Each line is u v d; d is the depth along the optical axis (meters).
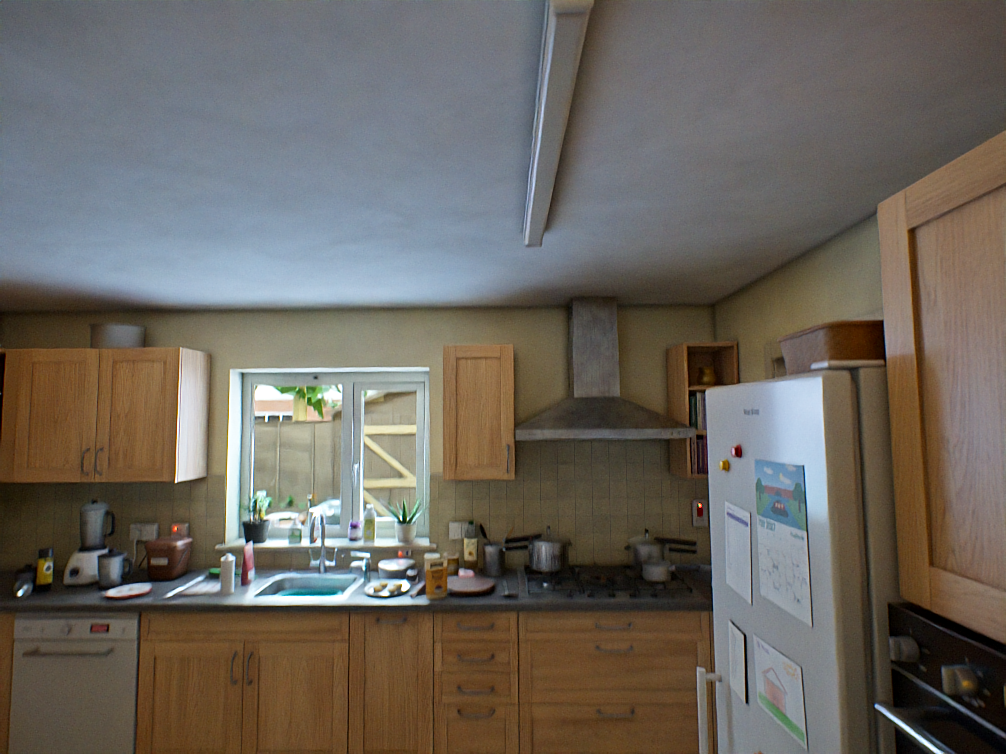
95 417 3.008
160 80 1.115
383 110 1.228
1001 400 0.759
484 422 2.982
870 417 0.987
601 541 3.226
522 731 2.606
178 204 1.747
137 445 3.001
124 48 1.019
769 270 2.575
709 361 3.282
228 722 2.629
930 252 0.883
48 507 3.289
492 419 2.983
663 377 3.299
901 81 1.136
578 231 2.024
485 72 1.097
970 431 0.810
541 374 3.312
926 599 0.887
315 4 0.915
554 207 1.794
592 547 3.225
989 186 0.766
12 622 2.678
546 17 0.918
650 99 1.193
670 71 1.098
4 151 1.400
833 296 2.119
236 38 0.995
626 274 2.627
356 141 1.363
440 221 1.912
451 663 2.640
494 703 2.618
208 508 3.274
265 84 1.130
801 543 1.071
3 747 2.636
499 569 3.065
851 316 2.010
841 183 1.627
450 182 1.601
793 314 2.413
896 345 0.950
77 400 3.024
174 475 2.978
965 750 0.786
